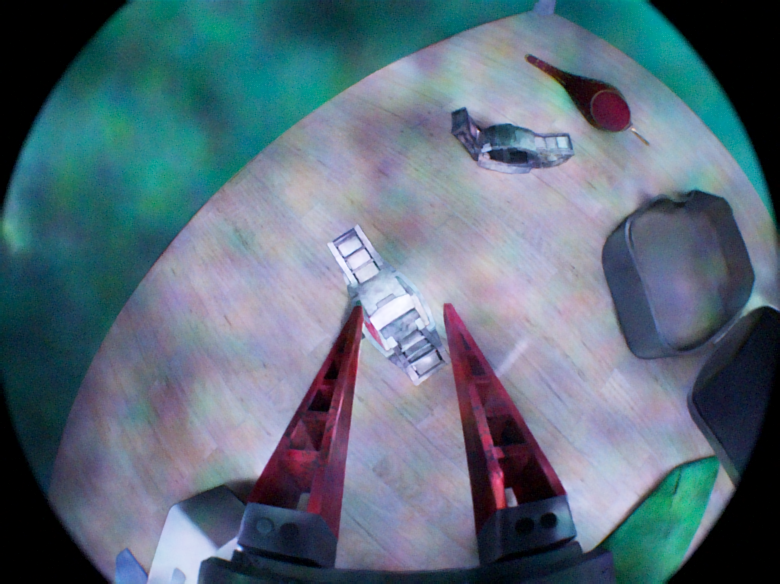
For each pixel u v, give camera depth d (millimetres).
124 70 82
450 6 201
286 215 199
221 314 186
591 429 144
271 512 56
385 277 157
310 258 188
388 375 166
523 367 159
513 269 173
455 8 207
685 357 142
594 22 224
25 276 91
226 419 168
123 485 160
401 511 145
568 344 159
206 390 174
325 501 63
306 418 86
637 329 138
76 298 148
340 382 101
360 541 142
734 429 68
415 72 227
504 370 160
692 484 110
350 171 202
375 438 158
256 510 56
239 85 156
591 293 164
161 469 162
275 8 121
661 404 138
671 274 144
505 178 189
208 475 159
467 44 237
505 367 160
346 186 199
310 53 172
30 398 120
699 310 130
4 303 76
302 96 203
